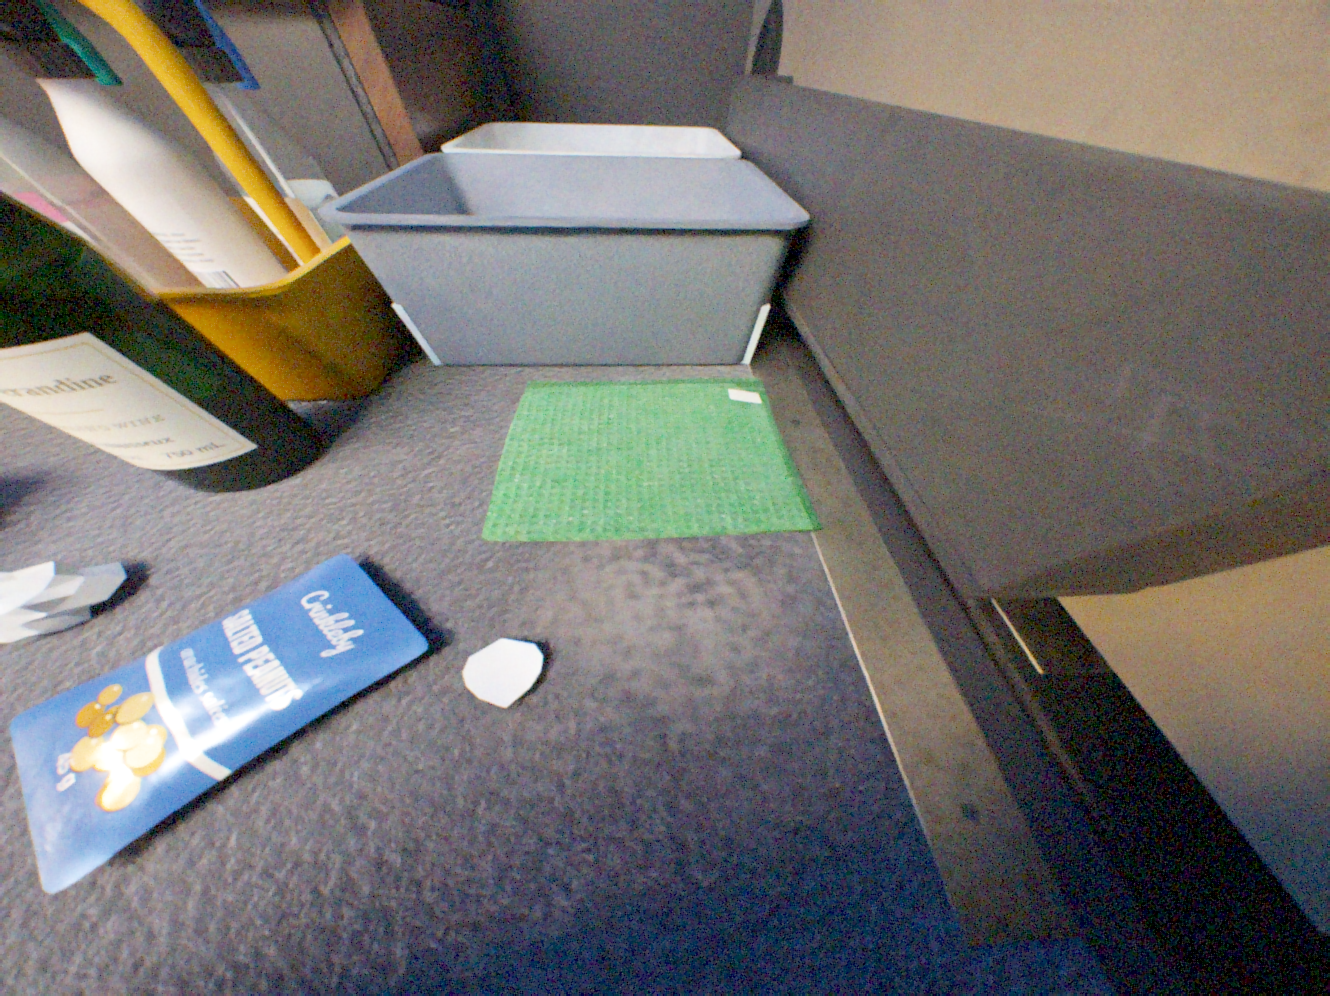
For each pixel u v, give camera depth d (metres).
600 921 0.136
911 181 0.180
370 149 0.416
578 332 0.335
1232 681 0.137
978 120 0.228
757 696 0.185
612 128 0.571
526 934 0.133
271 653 0.172
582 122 0.766
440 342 0.339
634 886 0.142
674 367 0.376
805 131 0.287
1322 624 0.118
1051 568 0.126
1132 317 0.101
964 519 0.157
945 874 0.144
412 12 0.411
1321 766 0.119
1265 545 0.111
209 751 0.150
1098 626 0.177
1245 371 0.083
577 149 0.590
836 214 0.248
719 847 0.149
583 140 0.582
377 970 0.127
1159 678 0.156
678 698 0.183
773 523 0.247
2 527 0.238
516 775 0.162
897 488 0.198
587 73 0.708
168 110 0.384
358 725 0.173
